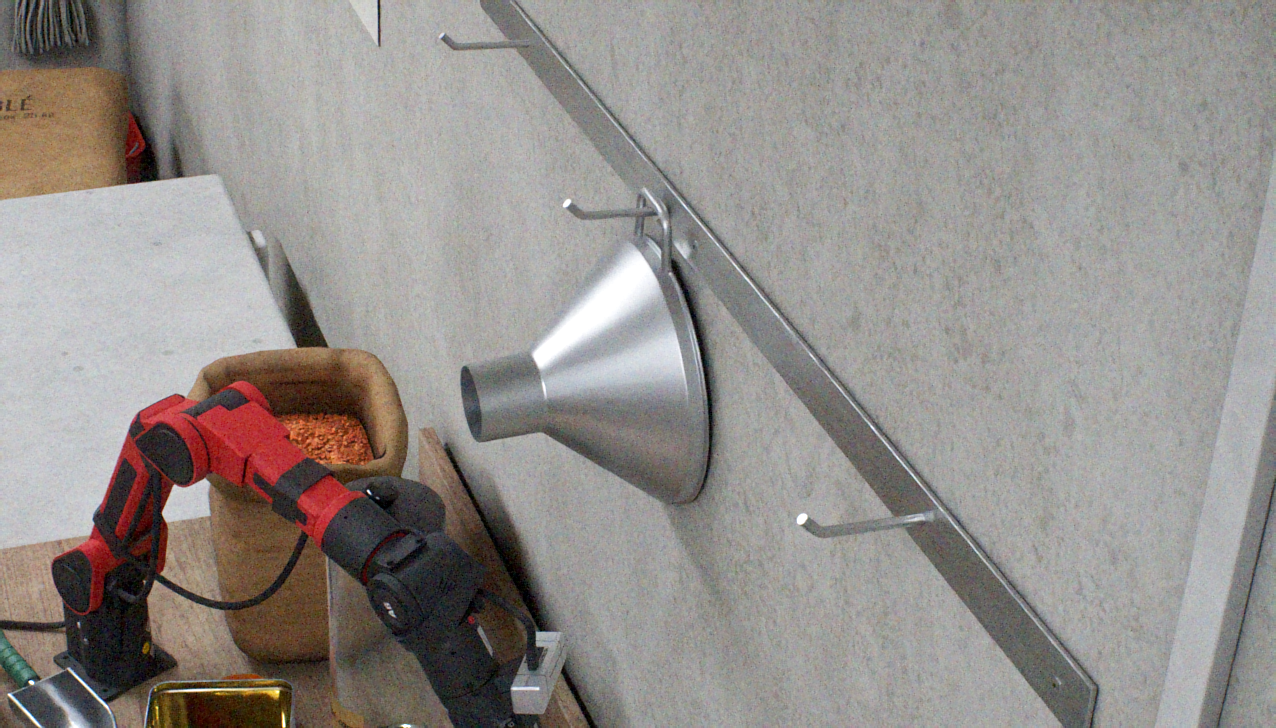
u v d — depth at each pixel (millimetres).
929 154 1179
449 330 2294
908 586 1286
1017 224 1097
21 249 2914
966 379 1176
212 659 2115
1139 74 969
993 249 1125
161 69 4352
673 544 1690
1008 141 1093
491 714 1725
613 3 1642
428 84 2230
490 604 2168
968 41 1118
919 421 1240
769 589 1505
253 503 2008
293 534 2031
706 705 1670
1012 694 1176
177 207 3044
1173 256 964
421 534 1752
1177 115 945
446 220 2238
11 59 4803
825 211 1323
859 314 1297
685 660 1703
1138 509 1024
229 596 2072
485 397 1577
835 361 1341
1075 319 1055
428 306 2371
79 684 2017
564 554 1992
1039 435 1107
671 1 1523
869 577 1338
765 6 1365
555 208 1862
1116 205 1004
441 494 2307
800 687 1476
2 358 2659
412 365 2490
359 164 2615
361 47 2513
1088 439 1060
